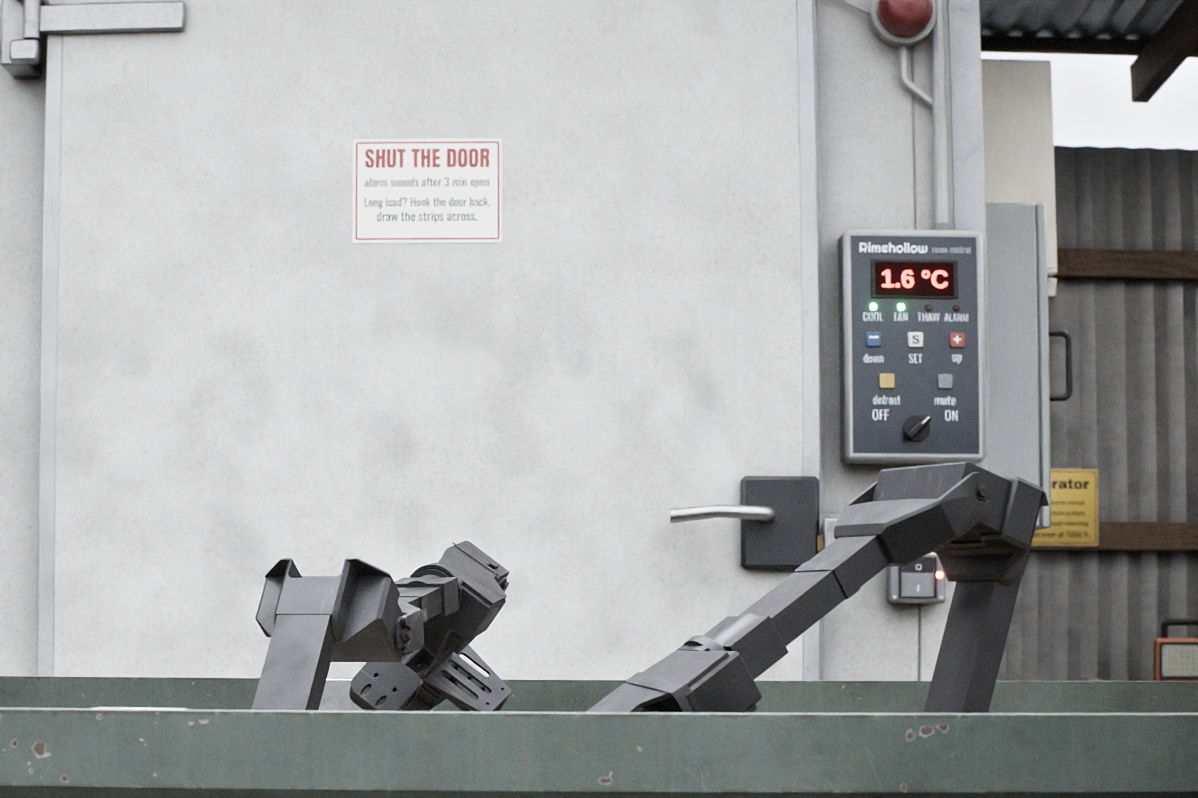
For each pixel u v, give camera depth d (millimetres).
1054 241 5218
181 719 1164
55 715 1168
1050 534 6167
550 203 3588
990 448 3822
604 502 3575
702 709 1475
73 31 3636
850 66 3650
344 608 1822
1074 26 6119
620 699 1506
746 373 3563
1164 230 6216
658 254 3575
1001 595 1601
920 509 1548
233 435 3618
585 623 3574
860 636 3635
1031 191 5223
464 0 3603
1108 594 6209
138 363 3630
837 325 3645
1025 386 3820
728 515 3490
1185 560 6184
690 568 3564
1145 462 6204
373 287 3606
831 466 3643
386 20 3612
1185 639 5860
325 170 3614
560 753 1150
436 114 3603
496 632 3584
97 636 3628
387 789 1156
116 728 1166
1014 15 6018
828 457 3643
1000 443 3821
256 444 3615
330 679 2362
